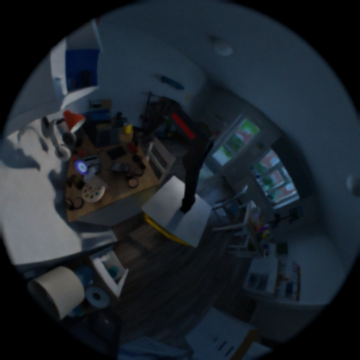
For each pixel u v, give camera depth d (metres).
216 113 1.961
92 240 0.292
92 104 0.536
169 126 2.191
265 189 1.731
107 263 0.417
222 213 1.700
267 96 0.491
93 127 0.378
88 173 0.279
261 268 0.869
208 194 1.807
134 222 0.890
